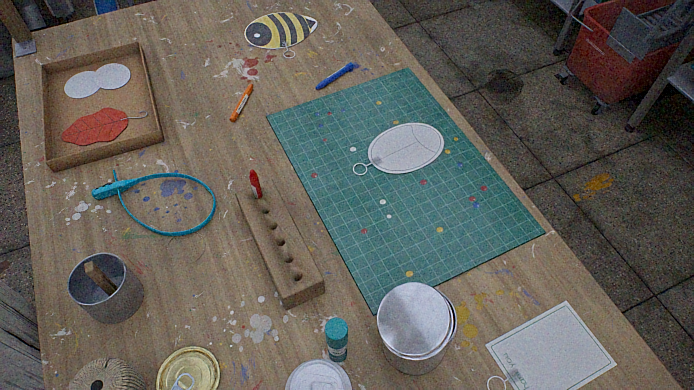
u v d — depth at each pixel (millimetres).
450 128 870
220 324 671
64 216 773
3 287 704
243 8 1083
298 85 941
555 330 662
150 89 895
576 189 1727
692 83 1632
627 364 637
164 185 806
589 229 1633
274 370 636
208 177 815
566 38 2064
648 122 1909
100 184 808
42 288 702
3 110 1963
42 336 662
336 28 1040
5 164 1804
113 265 684
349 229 752
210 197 792
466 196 786
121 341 658
